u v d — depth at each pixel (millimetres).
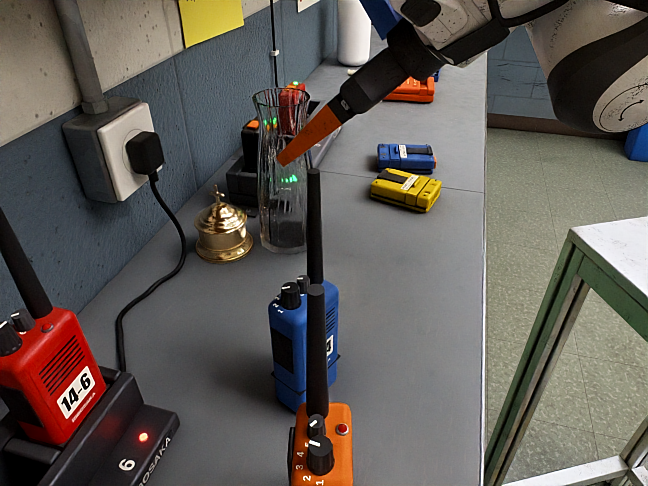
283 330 384
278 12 997
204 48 735
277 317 381
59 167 494
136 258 635
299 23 1136
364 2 452
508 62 2965
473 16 393
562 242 2176
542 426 1429
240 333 528
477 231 687
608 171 2726
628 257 620
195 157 763
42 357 320
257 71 942
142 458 387
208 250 627
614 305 614
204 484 394
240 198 727
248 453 416
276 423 439
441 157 877
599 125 389
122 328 528
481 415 447
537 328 780
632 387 1542
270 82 1017
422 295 578
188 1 668
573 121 401
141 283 595
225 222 610
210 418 443
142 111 533
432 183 742
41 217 482
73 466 347
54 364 331
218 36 774
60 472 336
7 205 442
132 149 510
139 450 393
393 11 451
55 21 460
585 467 1184
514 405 883
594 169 2745
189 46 699
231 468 405
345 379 479
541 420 1445
